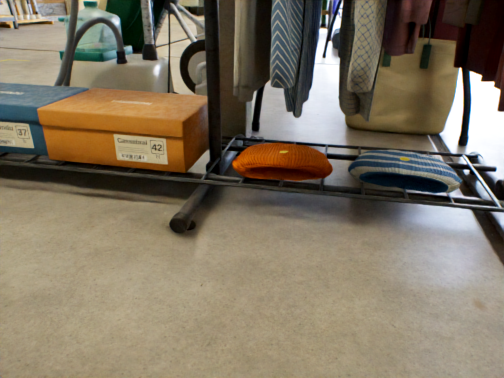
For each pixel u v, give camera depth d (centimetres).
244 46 69.4
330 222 89.5
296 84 75.4
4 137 100.1
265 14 80.3
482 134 147.1
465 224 89.8
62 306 64.7
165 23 573.4
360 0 61.7
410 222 90.2
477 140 141.1
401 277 72.8
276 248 80.1
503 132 149.6
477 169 102.0
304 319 63.0
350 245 81.5
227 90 124.8
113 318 62.6
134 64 146.7
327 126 153.1
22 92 107.2
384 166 89.1
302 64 76.5
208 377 53.4
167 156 91.6
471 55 91.6
